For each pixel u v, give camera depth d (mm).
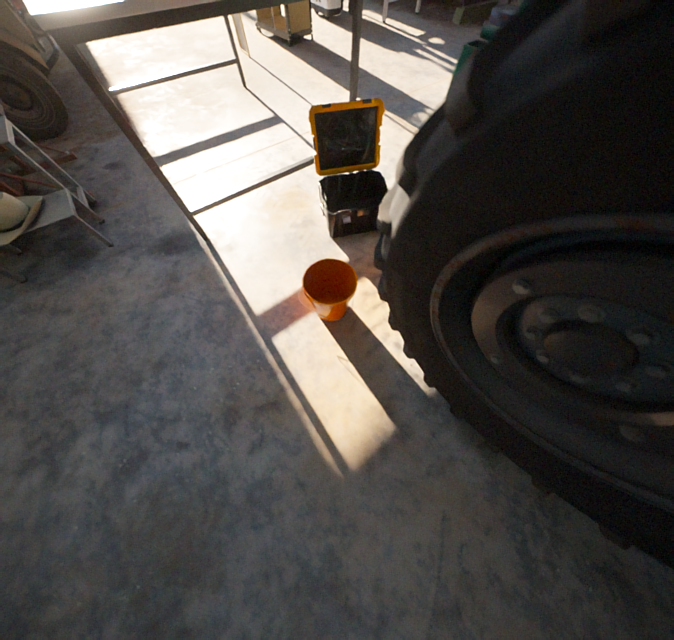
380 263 787
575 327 494
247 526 857
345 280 1157
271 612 761
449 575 806
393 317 924
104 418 1010
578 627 756
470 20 3430
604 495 567
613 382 500
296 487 911
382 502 894
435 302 714
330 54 2822
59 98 1822
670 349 405
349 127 1317
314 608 767
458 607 772
